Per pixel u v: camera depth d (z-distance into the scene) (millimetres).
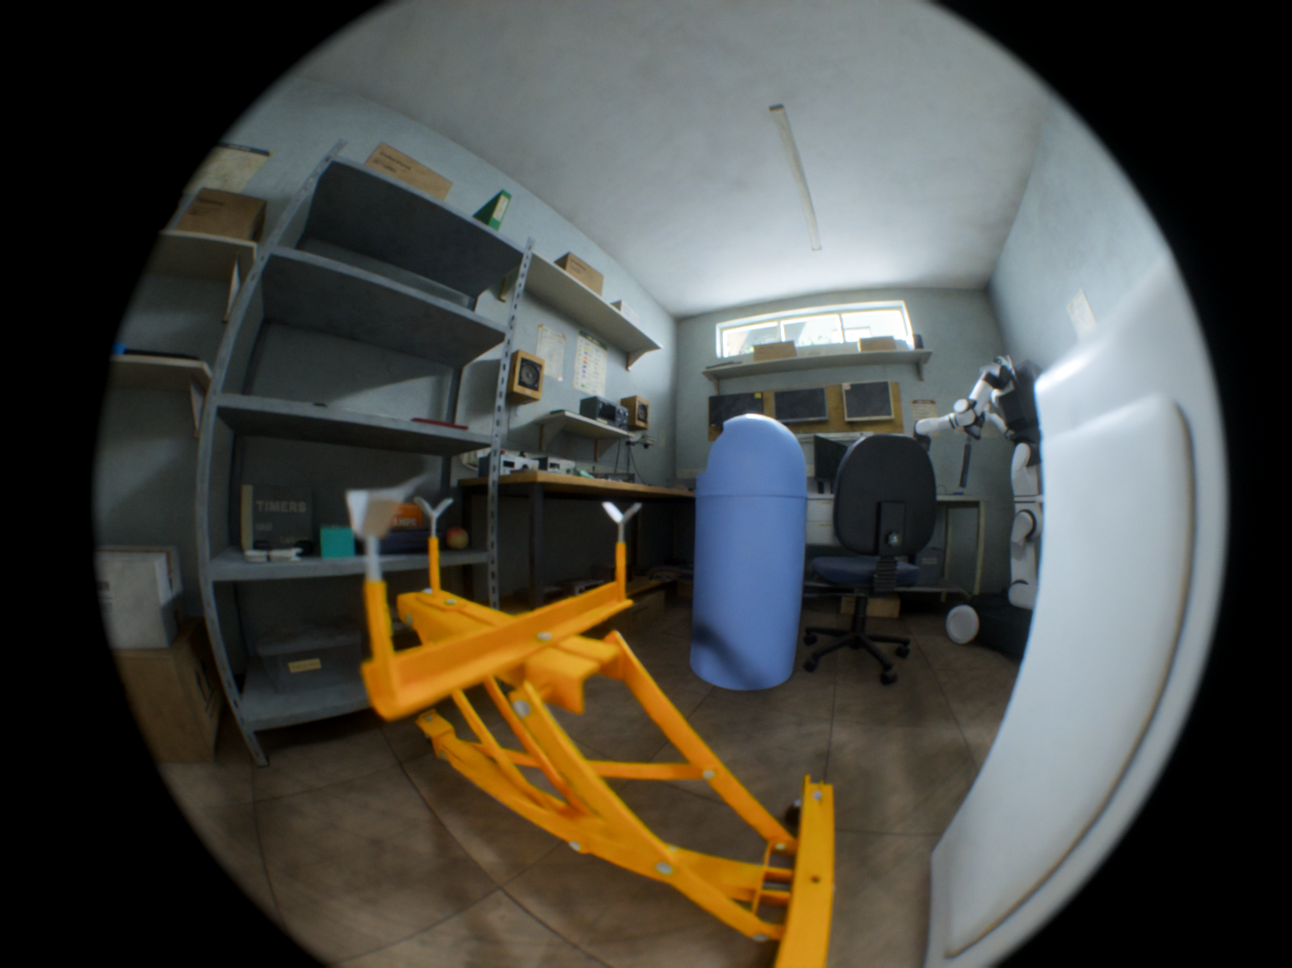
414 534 805
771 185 1309
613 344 2206
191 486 280
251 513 452
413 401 1059
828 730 765
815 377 2414
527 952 140
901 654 1126
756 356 2456
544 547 1722
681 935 209
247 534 437
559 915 232
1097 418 117
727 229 1761
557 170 1221
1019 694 213
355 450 863
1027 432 900
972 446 1747
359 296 563
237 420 339
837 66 400
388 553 728
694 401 2988
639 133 1005
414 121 570
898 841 308
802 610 2002
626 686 1101
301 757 321
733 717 898
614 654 417
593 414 1735
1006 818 113
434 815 380
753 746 744
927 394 1934
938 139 554
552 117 838
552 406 1748
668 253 2065
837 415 2313
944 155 632
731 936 199
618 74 620
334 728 489
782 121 808
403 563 701
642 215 1665
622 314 1833
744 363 2495
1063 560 183
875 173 989
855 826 392
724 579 1111
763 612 1062
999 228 880
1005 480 1591
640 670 472
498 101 653
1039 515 880
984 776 210
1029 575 890
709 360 2913
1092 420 126
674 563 2623
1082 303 486
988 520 1672
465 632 426
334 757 393
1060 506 195
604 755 712
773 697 1000
